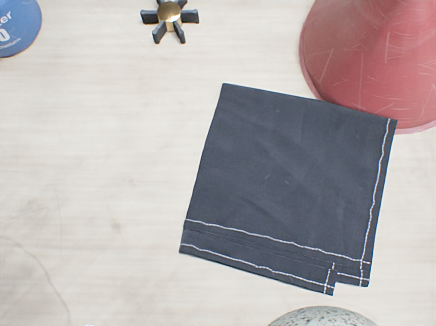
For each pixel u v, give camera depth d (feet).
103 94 1.993
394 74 1.763
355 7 1.768
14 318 1.801
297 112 1.912
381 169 1.863
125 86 1.997
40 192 1.908
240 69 1.994
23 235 1.871
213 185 1.868
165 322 1.776
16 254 1.856
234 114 1.930
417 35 1.697
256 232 1.820
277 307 1.772
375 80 1.788
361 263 1.785
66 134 1.959
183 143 1.931
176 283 1.807
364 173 1.857
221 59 2.008
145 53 2.028
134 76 2.006
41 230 1.873
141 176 1.907
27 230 1.875
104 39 2.050
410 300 1.759
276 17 2.042
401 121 1.846
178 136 1.938
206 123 1.946
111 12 2.079
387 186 1.858
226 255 1.812
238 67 1.996
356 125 1.859
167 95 1.981
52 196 1.902
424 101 1.810
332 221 1.818
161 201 1.880
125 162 1.922
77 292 1.814
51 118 1.978
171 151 1.925
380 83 1.787
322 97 1.941
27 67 2.035
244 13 2.052
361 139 1.872
